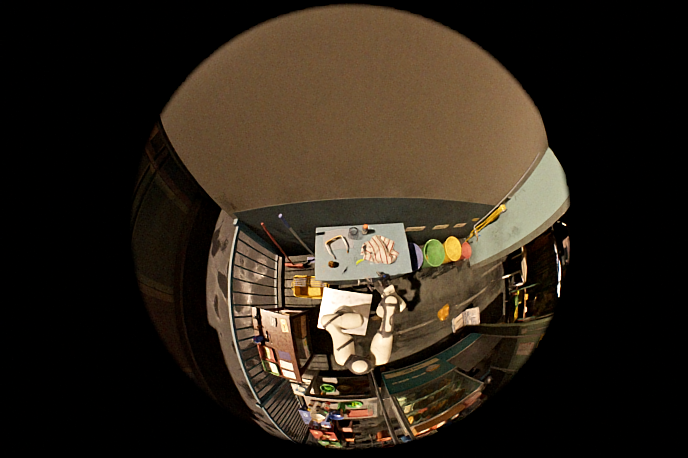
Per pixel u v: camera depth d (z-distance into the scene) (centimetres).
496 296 125.7
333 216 105.3
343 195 84.0
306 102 30.5
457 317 131.6
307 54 10.5
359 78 22.8
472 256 170.2
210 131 20.5
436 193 82.7
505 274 143.5
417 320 143.3
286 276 175.8
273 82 17.7
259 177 60.2
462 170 58.6
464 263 177.0
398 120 39.3
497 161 39.4
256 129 34.3
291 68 14.6
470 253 159.2
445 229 146.1
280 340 73.8
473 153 43.8
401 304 66.4
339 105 33.9
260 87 17.2
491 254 118.6
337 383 80.5
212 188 52.8
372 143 51.3
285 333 78.4
